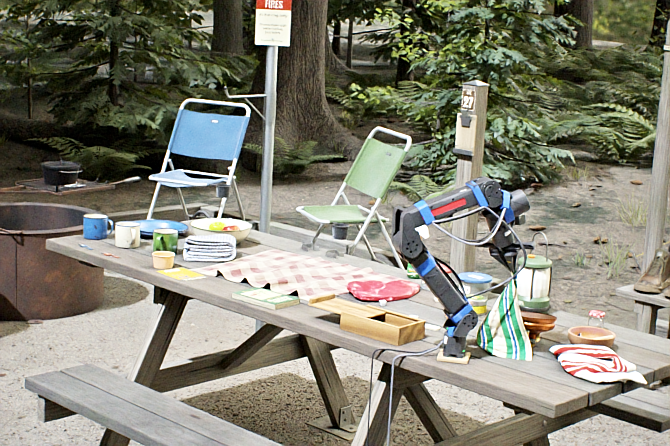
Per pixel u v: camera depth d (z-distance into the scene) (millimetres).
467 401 5251
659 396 4061
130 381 3932
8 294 6038
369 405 3391
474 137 6404
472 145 6419
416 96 9996
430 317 3696
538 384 3126
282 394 5215
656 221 5721
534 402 3023
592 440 4874
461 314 3252
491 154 10108
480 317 3725
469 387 3161
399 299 3873
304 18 11152
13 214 6684
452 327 3268
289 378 5427
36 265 6038
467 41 9707
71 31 10302
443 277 3222
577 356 3255
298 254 4427
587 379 3164
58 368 5396
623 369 3208
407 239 3156
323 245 7844
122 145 10260
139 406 3722
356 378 5473
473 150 6418
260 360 4526
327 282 3991
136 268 4105
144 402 3749
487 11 9653
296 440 4703
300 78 11222
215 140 8071
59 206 6691
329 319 3616
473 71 9651
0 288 6033
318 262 4323
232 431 3551
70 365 5445
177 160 10128
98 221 4484
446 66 10081
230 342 5907
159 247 4267
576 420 4132
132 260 4211
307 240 7940
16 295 6043
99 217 4562
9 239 5985
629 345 3514
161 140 9503
